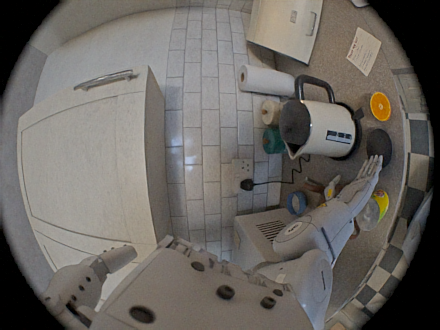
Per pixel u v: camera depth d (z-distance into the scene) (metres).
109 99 0.289
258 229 0.518
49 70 0.401
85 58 0.486
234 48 0.628
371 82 0.190
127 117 0.297
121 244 0.323
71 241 0.289
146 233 0.332
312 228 0.152
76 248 0.294
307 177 0.541
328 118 0.272
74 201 0.294
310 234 0.147
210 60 0.619
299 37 0.359
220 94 0.646
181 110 0.629
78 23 0.302
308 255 0.112
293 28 0.340
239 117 0.672
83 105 0.274
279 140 0.576
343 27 0.185
